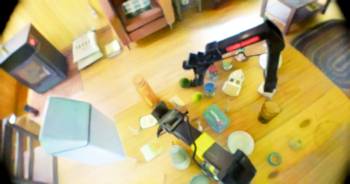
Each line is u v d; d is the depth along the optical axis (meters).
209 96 0.938
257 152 0.762
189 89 0.999
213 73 0.960
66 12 2.239
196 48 2.150
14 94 2.368
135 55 2.301
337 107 0.775
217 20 2.343
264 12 2.140
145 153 0.858
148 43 2.371
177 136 0.500
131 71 2.169
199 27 2.336
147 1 2.031
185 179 0.766
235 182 0.366
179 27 2.416
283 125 0.796
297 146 0.685
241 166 0.402
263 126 0.814
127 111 1.006
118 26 1.938
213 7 2.512
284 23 1.917
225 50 0.640
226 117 0.821
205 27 2.315
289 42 1.923
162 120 0.558
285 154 0.731
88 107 1.209
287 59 0.973
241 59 1.004
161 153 0.845
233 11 2.384
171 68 2.066
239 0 2.495
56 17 2.216
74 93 2.166
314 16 2.076
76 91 2.176
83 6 2.300
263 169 0.722
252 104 0.880
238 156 0.364
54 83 2.263
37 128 1.895
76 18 2.381
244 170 0.393
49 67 2.024
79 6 2.271
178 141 0.859
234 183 0.365
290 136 0.764
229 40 0.617
